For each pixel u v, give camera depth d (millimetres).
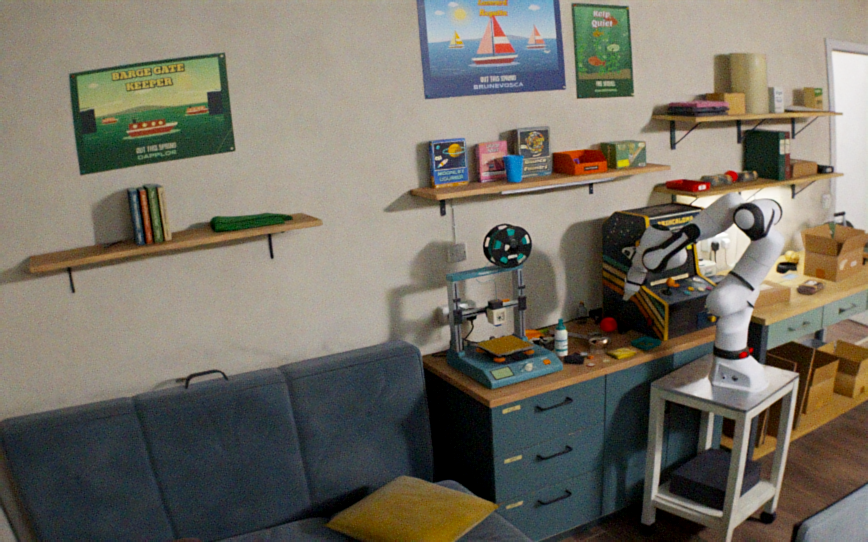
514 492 2584
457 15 2640
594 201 3104
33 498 2086
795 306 2933
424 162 2717
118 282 2314
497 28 2724
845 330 4792
